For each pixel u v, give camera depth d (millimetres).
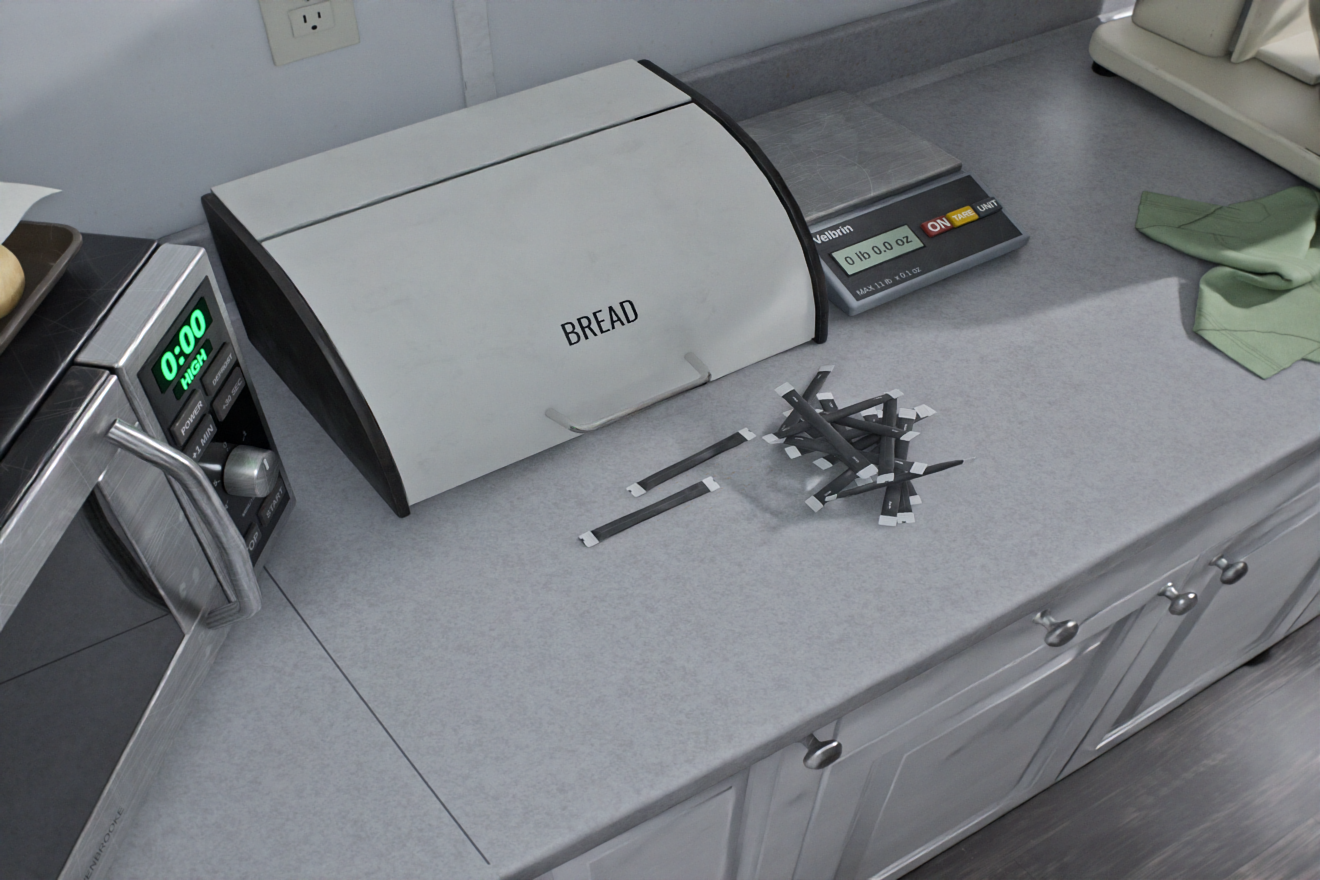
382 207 996
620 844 950
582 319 1006
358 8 1041
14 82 930
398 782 847
